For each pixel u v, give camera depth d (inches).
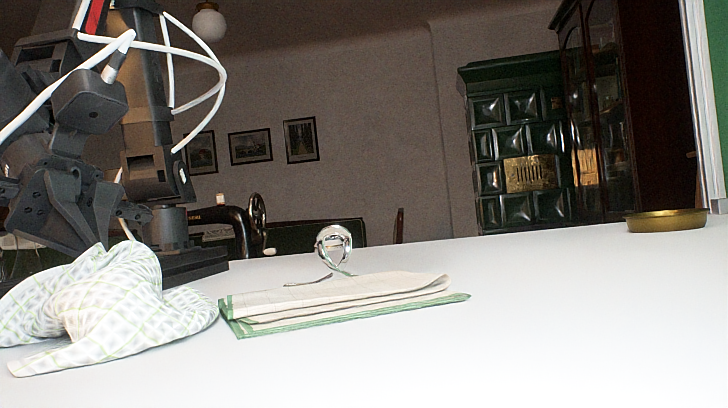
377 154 196.69
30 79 20.04
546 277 18.39
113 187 18.85
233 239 196.53
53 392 10.59
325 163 199.34
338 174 198.67
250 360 11.44
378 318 14.46
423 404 7.83
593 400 7.31
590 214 121.11
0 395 10.79
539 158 157.10
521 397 7.70
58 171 17.41
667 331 10.26
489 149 159.68
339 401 8.34
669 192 88.52
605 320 11.61
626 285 15.38
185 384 10.17
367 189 197.17
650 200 88.92
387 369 9.74
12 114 18.78
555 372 8.61
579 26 113.59
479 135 160.29
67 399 10.01
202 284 28.45
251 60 202.86
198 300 17.98
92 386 10.73
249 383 9.79
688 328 10.31
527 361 9.33
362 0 162.71
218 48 191.90
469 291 17.22
